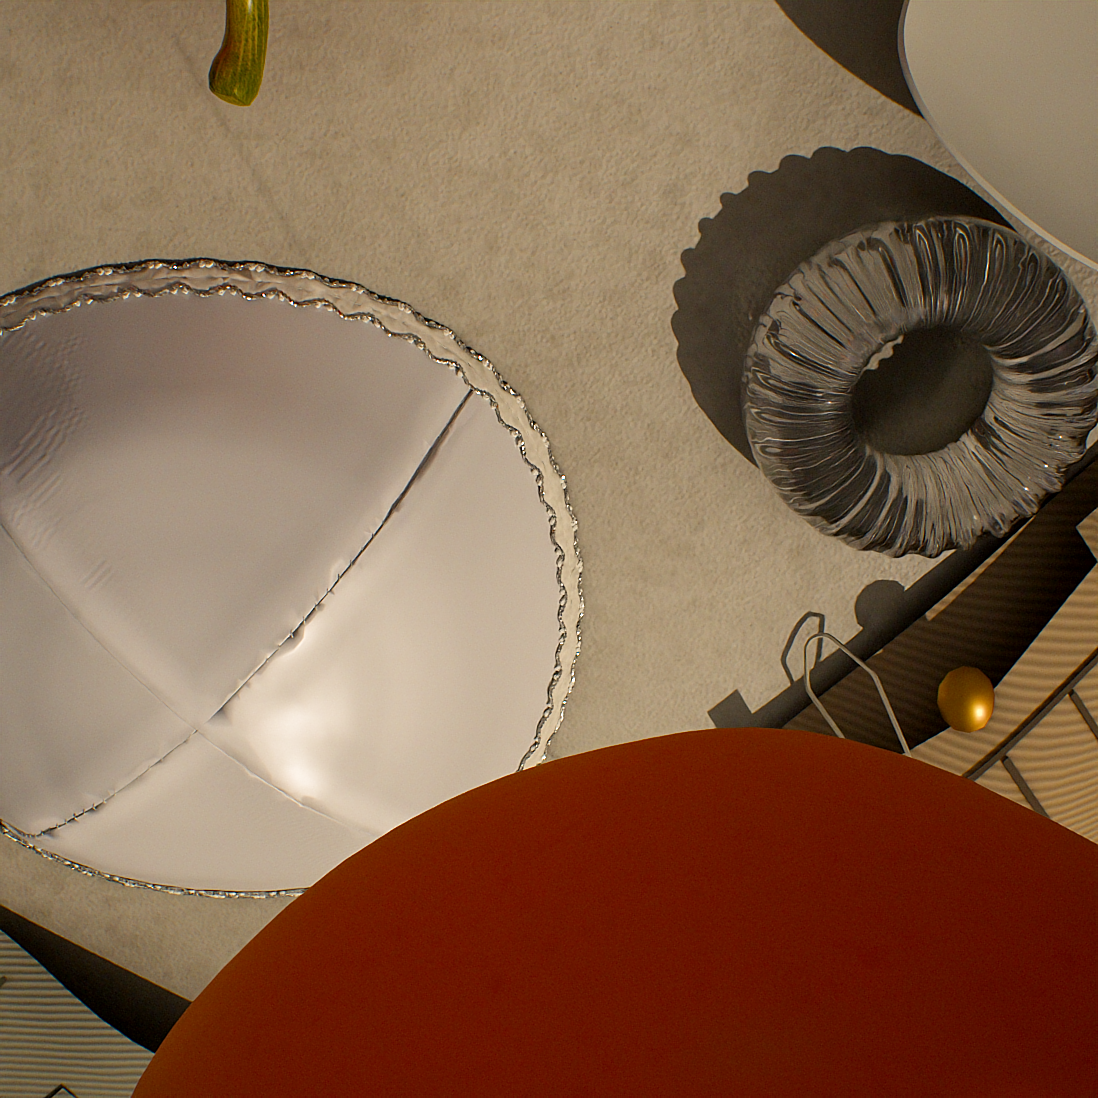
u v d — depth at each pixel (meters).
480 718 0.368
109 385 0.338
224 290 0.347
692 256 0.353
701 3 0.332
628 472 0.374
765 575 0.386
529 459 0.365
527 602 0.370
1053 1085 0.058
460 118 0.339
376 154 0.342
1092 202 0.324
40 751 0.349
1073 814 0.386
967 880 0.065
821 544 0.383
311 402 0.339
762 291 0.357
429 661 0.351
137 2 0.328
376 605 0.338
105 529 0.330
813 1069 0.057
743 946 0.061
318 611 0.331
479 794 0.079
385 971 0.067
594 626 0.390
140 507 0.331
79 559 0.329
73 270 0.350
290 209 0.346
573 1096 0.058
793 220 0.351
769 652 0.394
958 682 0.372
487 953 0.064
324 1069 0.065
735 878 0.063
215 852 0.366
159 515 0.331
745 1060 0.058
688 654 0.394
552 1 0.330
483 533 0.355
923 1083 0.057
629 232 0.351
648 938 0.062
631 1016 0.059
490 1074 0.060
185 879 0.379
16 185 0.342
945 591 0.389
